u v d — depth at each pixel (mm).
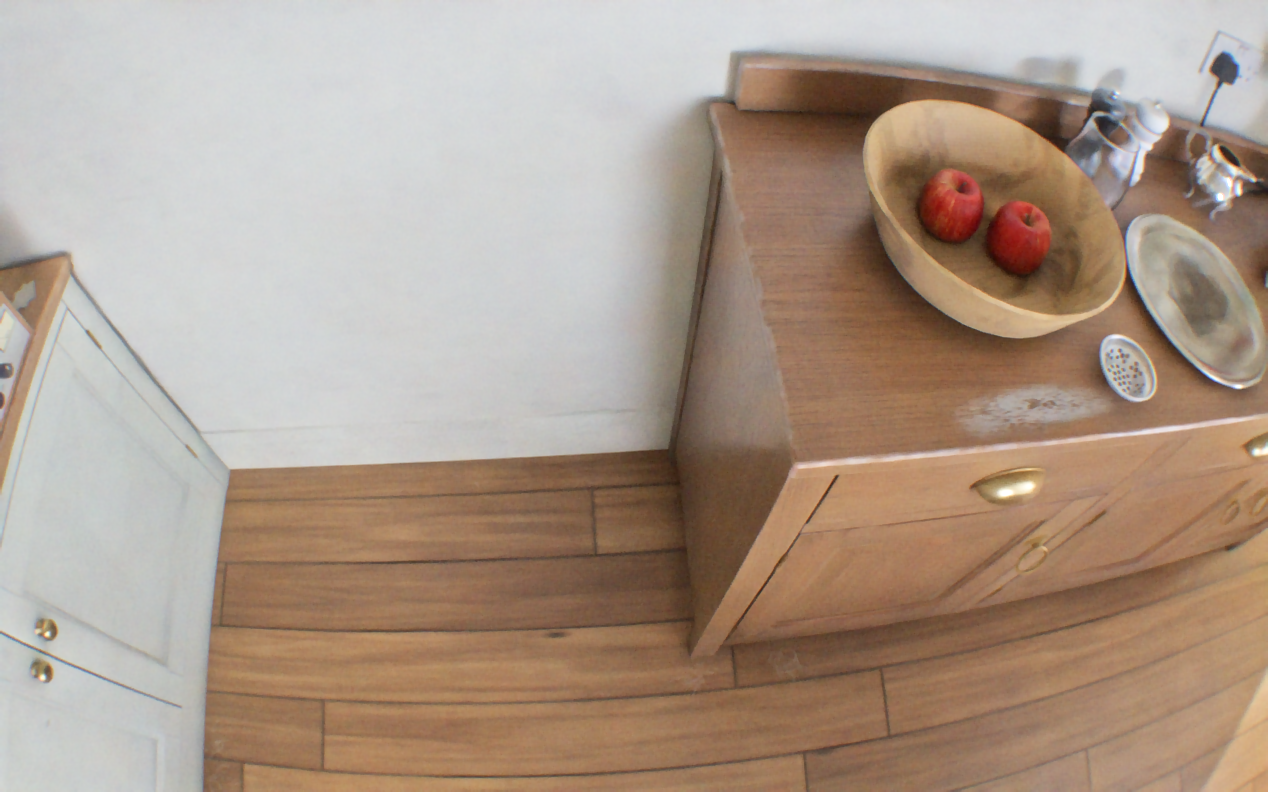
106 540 1075
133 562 1155
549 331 1253
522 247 1072
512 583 1469
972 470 688
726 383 958
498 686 1364
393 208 984
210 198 925
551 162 933
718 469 1045
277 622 1425
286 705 1337
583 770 1279
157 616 1213
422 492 1571
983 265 692
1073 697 1272
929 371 637
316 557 1498
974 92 771
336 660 1387
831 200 745
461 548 1507
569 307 1200
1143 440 613
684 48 784
